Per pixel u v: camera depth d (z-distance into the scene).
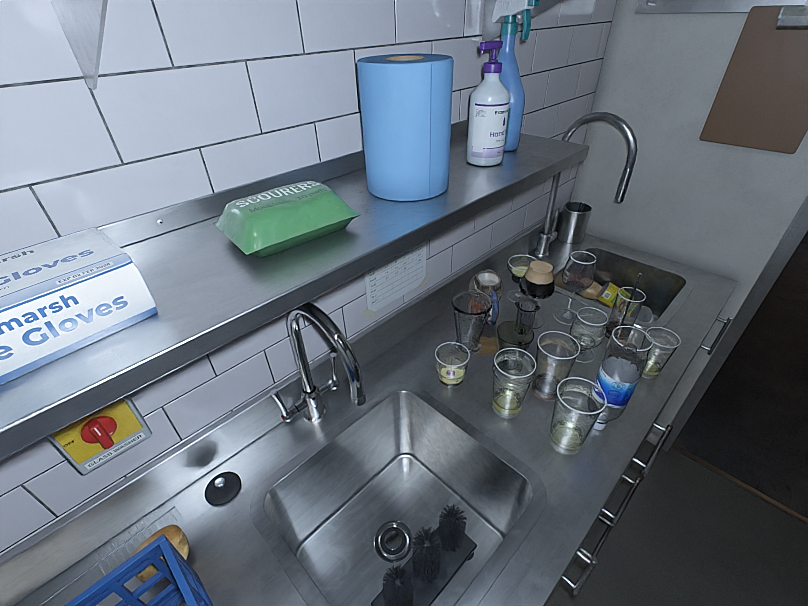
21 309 0.339
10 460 0.570
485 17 0.859
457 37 0.841
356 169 0.781
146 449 0.718
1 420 0.319
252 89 0.597
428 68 0.547
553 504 0.750
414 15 0.742
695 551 1.488
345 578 0.876
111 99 0.487
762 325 2.494
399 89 0.556
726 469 1.743
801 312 2.586
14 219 0.469
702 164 1.263
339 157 0.742
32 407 0.329
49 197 0.483
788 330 2.451
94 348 0.385
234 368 0.782
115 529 0.717
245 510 0.755
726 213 1.274
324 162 0.723
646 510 1.612
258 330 0.785
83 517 0.664
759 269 1.277
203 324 0.411
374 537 0.940
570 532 0.710
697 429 1.907
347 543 0.933
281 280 0.474
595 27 1.213
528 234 1.430
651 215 1.432
